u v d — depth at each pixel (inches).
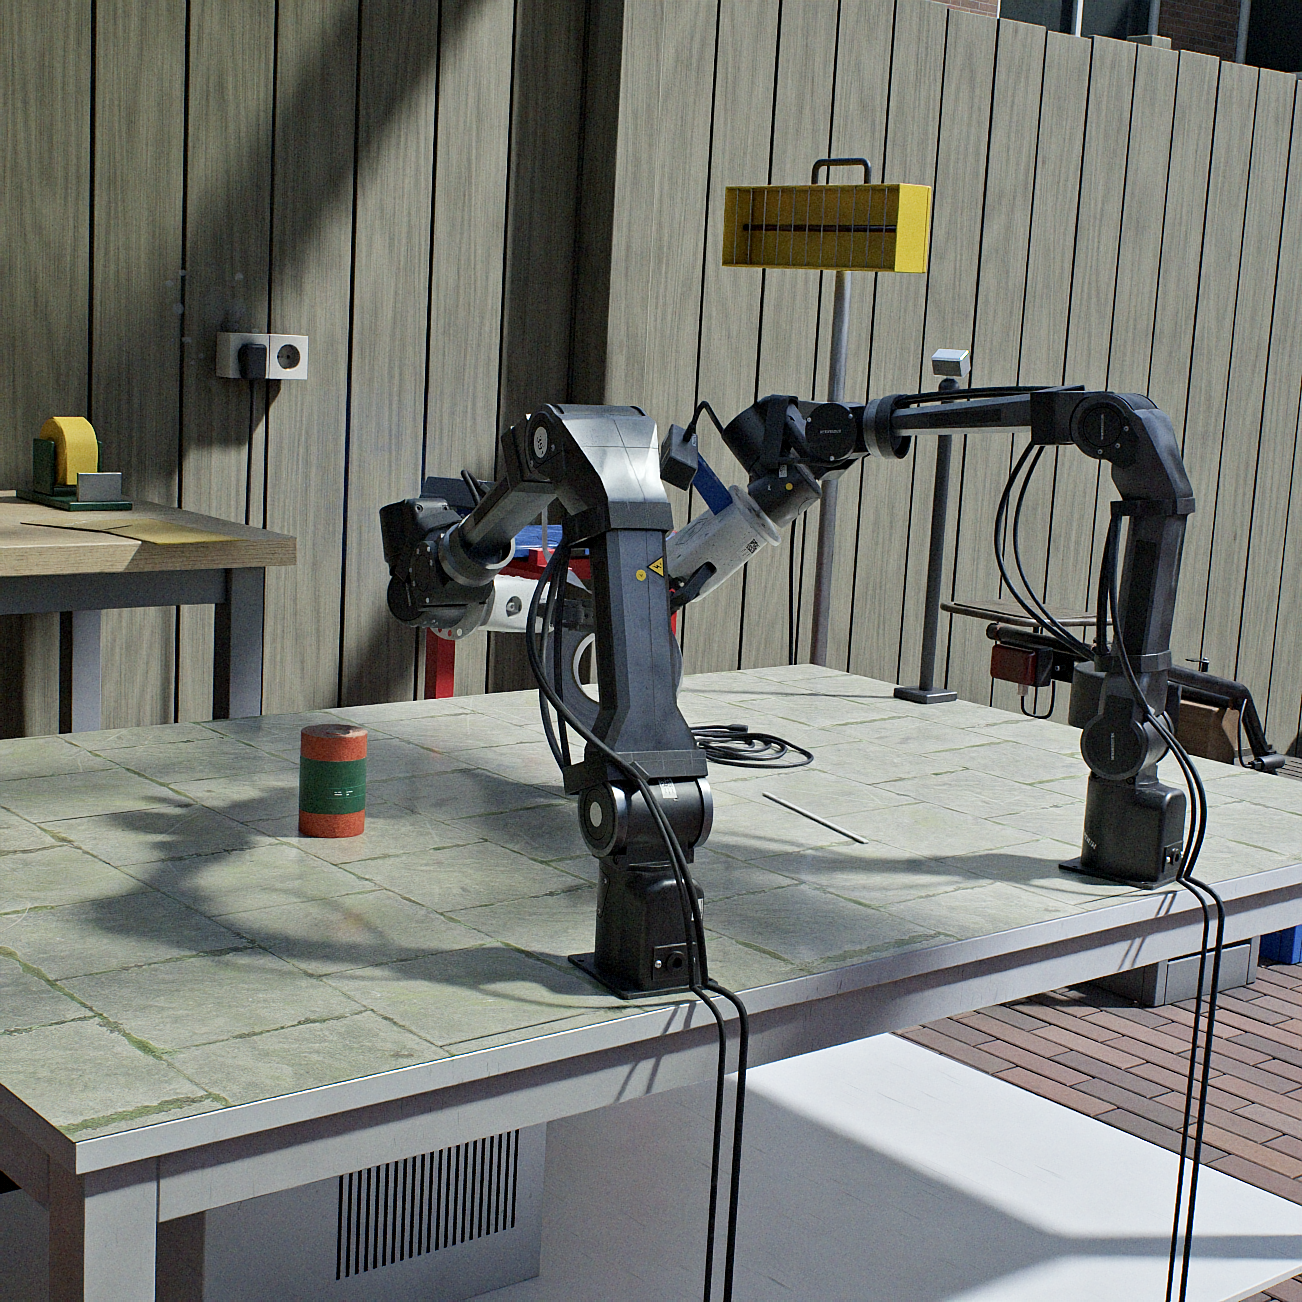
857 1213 89.12
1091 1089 130.84
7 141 112.17
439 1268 78.42
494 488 65.79
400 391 130.37
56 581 95.05
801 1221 88.03
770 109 145.86
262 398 124.34
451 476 133.83
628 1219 87.29
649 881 58.15
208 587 99.99
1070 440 72.17
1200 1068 135.68
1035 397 72.56
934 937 65.36
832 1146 96.15
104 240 116.50
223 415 122.90
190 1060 51.61
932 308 159.37
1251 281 184.33
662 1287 81.41
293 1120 50.07
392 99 126.62
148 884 66.38
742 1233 86.57
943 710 103.62
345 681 131.29
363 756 73.46
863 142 151.93
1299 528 195.26
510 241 133.77
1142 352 176.30
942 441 104.07
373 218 127.13
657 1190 90.32
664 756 59.04
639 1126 97.24
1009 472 168.30
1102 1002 147.89
